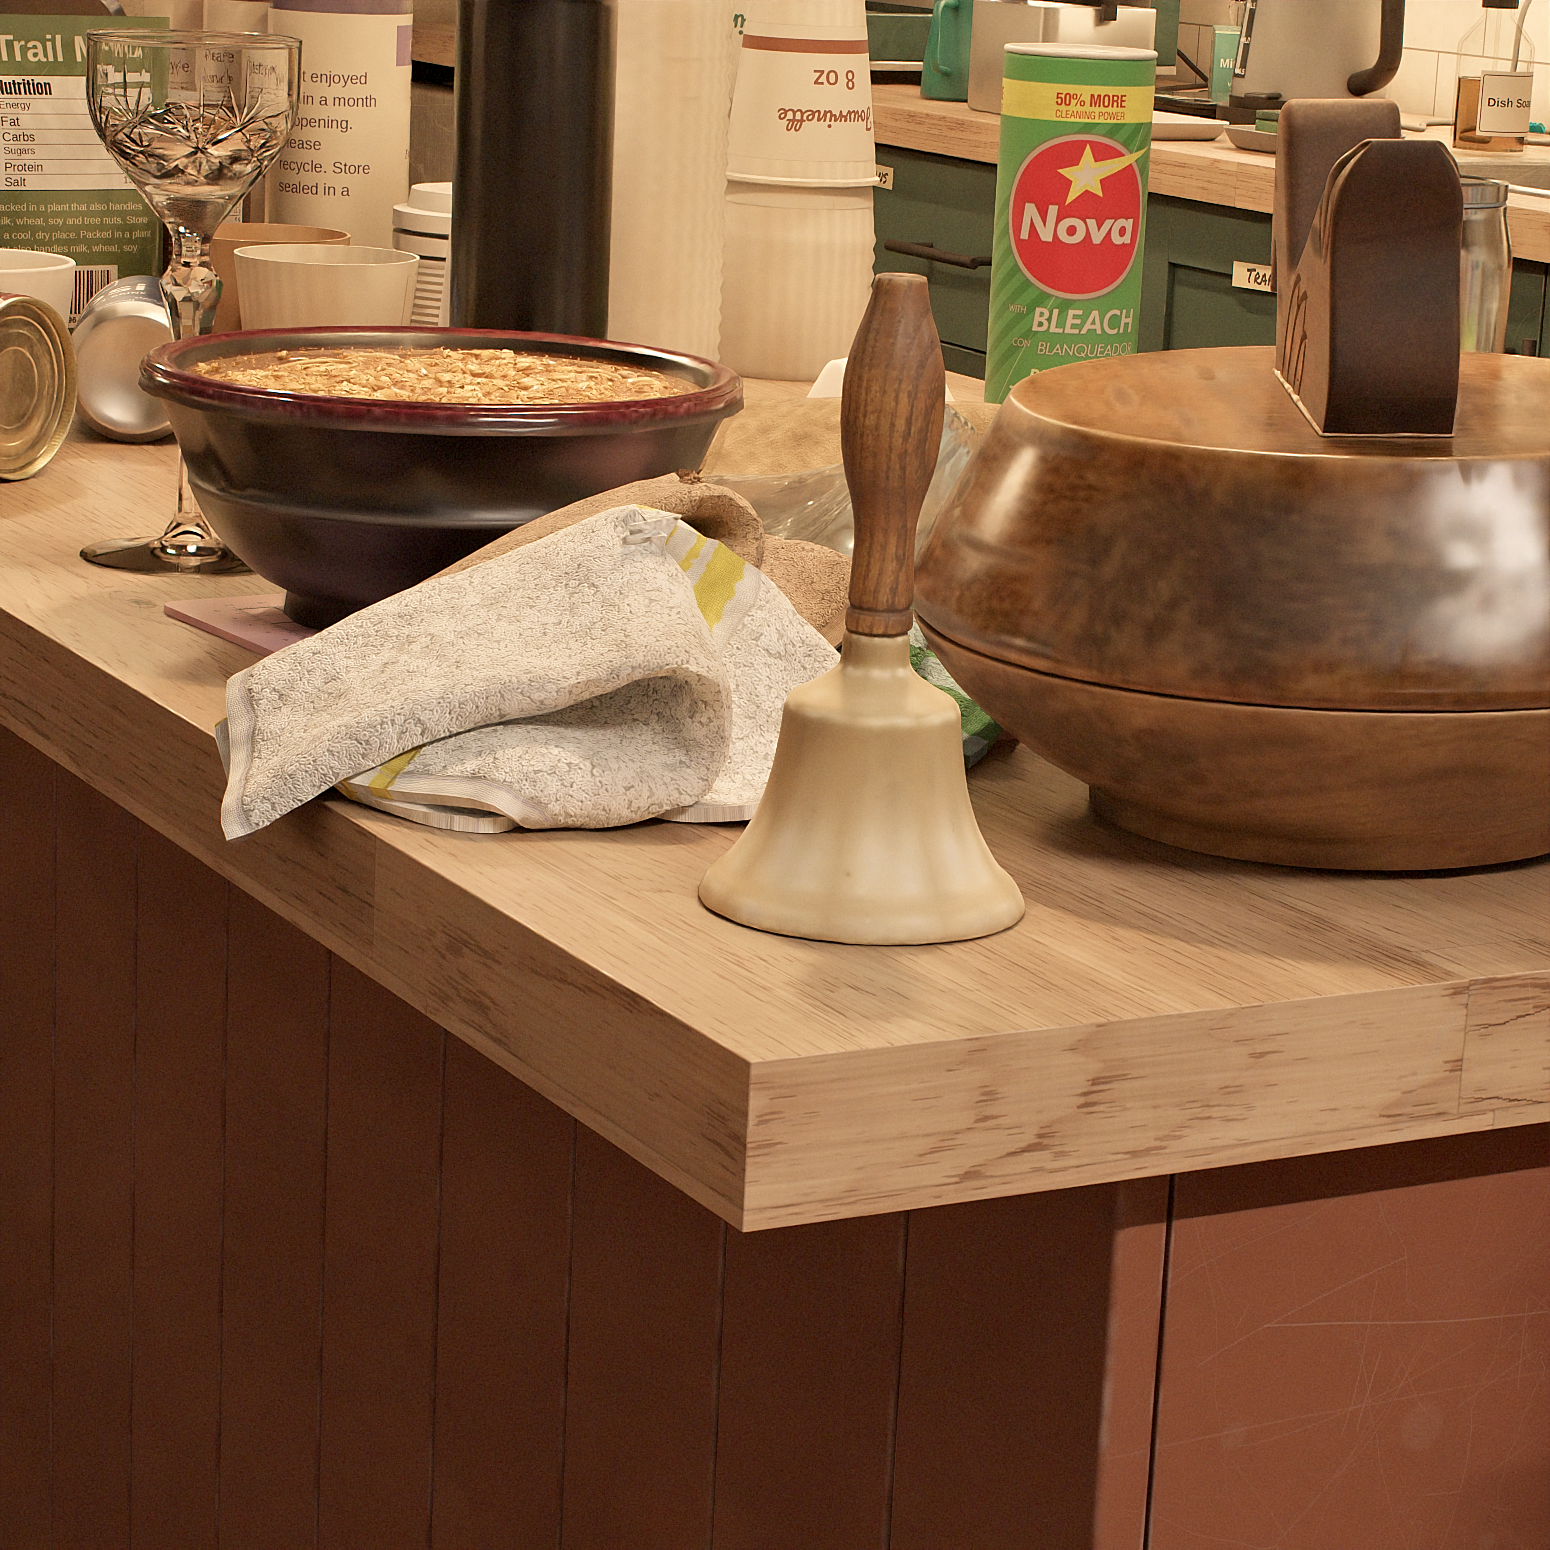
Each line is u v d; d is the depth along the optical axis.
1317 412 1.055
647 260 1.836
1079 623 1.034
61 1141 1.692
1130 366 1.160
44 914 1.691
